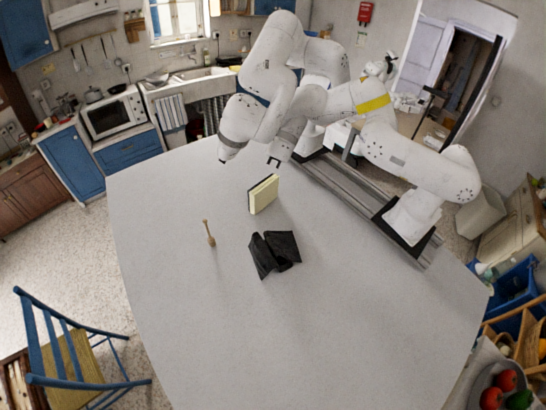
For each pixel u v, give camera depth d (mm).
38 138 1036
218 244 523
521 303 580
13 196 1167
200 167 735
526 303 531
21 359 453
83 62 1279
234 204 619
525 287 723
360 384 311
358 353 354
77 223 1563
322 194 666
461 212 1708
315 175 711
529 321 466
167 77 1620
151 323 375
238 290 444
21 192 1220
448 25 1759
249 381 319
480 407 257
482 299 406
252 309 417
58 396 424
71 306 1068
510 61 897
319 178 701
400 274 477
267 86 360
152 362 322
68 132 1207
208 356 345
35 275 1148
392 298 434
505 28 1154
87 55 1264
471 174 274
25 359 469
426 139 1452
